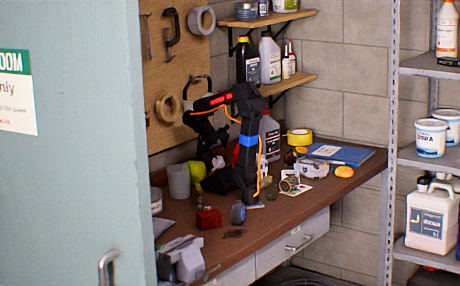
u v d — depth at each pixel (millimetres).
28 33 1633
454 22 2863
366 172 3028
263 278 3726
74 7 1541
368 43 3296
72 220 1711
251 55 3145
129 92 1520
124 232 1631
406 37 3175
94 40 1534
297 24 3499
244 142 2641
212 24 2962
